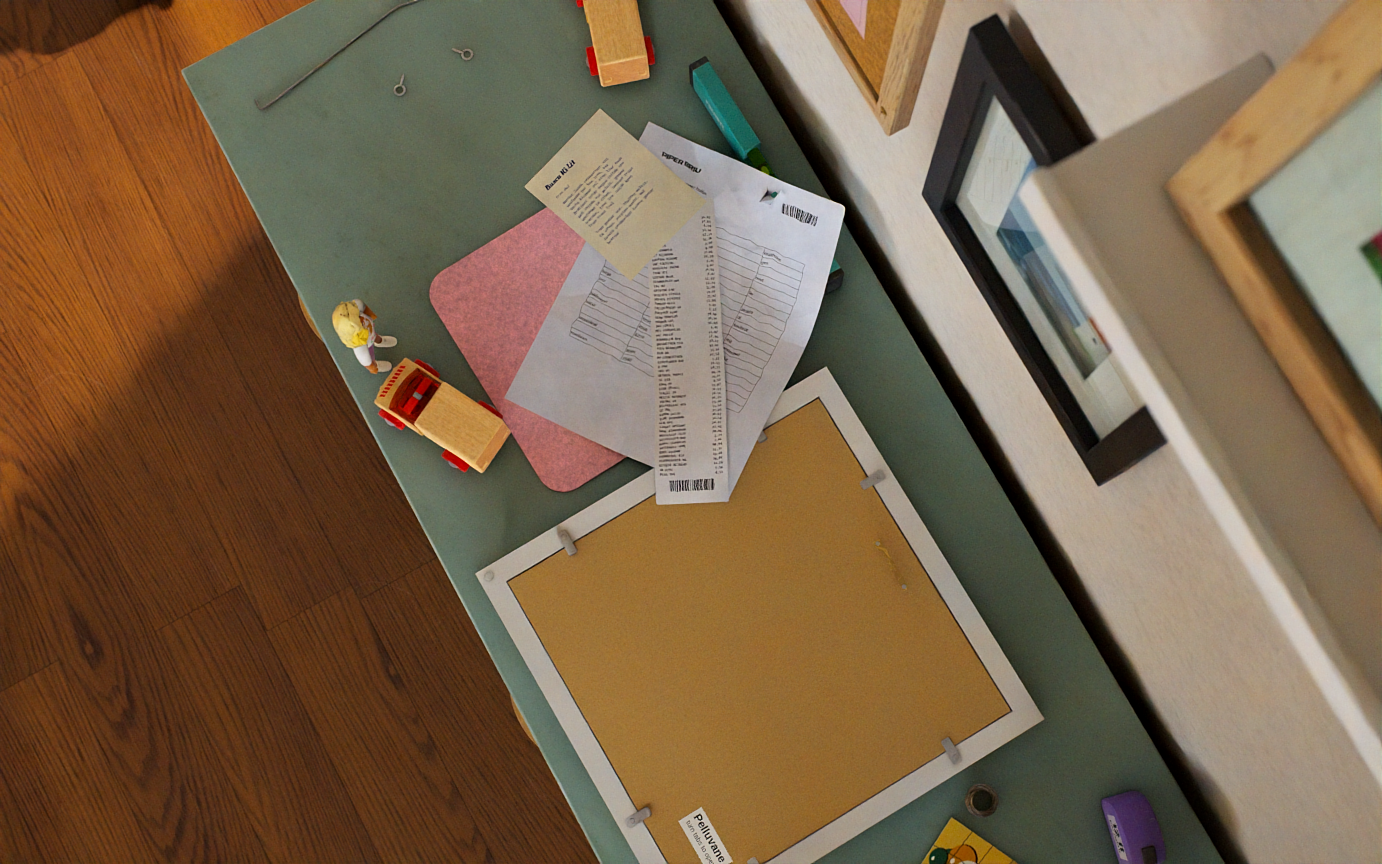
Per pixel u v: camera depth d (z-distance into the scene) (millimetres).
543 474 1439
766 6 1424
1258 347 665
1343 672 633
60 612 2224
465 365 1459
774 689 1390
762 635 1397
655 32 1512
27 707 2202
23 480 2255
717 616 1400
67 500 2250
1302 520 653
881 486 1419
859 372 1456
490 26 1514
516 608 1403
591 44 1510
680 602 1403
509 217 1482
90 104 2347
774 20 1423
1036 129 897
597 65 1445
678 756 1381
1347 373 637
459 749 2190
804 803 1373
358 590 2226
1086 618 1480
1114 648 1441
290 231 1481
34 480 2255
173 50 2360
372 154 1493
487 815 2175
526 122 1498
